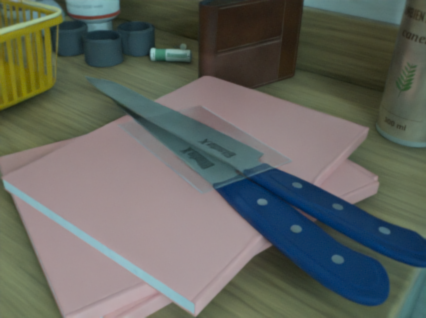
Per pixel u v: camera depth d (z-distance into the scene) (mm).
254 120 386
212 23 434
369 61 497
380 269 239
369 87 510
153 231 271
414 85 382
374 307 263
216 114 394
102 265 260
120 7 696
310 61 540
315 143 357
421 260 245
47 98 477
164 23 655
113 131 367
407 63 379
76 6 611
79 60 566
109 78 522
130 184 309
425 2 352
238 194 292
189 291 234
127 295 245
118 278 252
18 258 289
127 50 579
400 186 360
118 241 263
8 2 489
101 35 568
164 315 255
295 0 482
